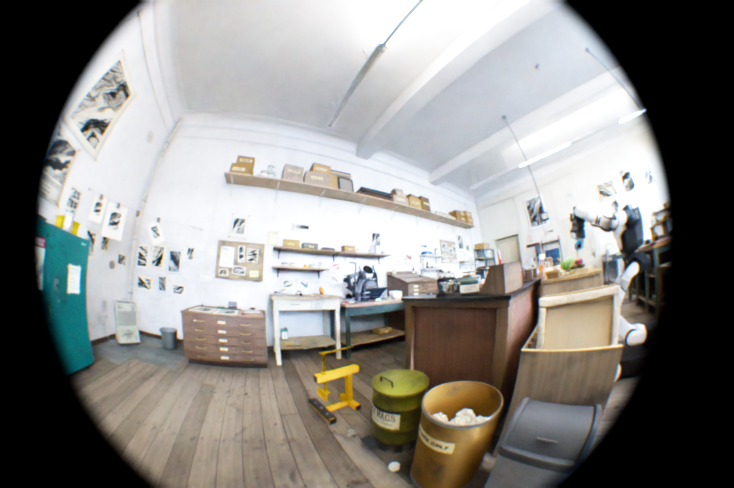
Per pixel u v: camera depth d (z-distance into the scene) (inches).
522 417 9.37
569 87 40.16
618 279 15.91
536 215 154.88
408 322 46.36
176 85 56.25
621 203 48.84
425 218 173.17
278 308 79.17
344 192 123.15
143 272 62.67
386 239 145.49
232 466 12.60
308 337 97.82
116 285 42.66
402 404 25.87
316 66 76.50
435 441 14.41
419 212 158.35
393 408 26.05
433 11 38.22
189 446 12.12
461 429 13.09
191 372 43.31
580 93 34.96
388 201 137.61
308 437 27.90
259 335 67.89
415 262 154.83
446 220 178.00
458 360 31.75
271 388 49.87
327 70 80.02
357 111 114.11
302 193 121.95
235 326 64.05
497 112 93.95
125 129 33.61
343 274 123.22
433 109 106.62
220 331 60.23
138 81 25.95
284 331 89.46
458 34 47.50
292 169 109.34
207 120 94.09
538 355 15.88
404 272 145.29
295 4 36.59
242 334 63.49
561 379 10.61
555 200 130.41
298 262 111.48
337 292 118.59
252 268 97.48
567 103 49.05
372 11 43.48
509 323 23.72
